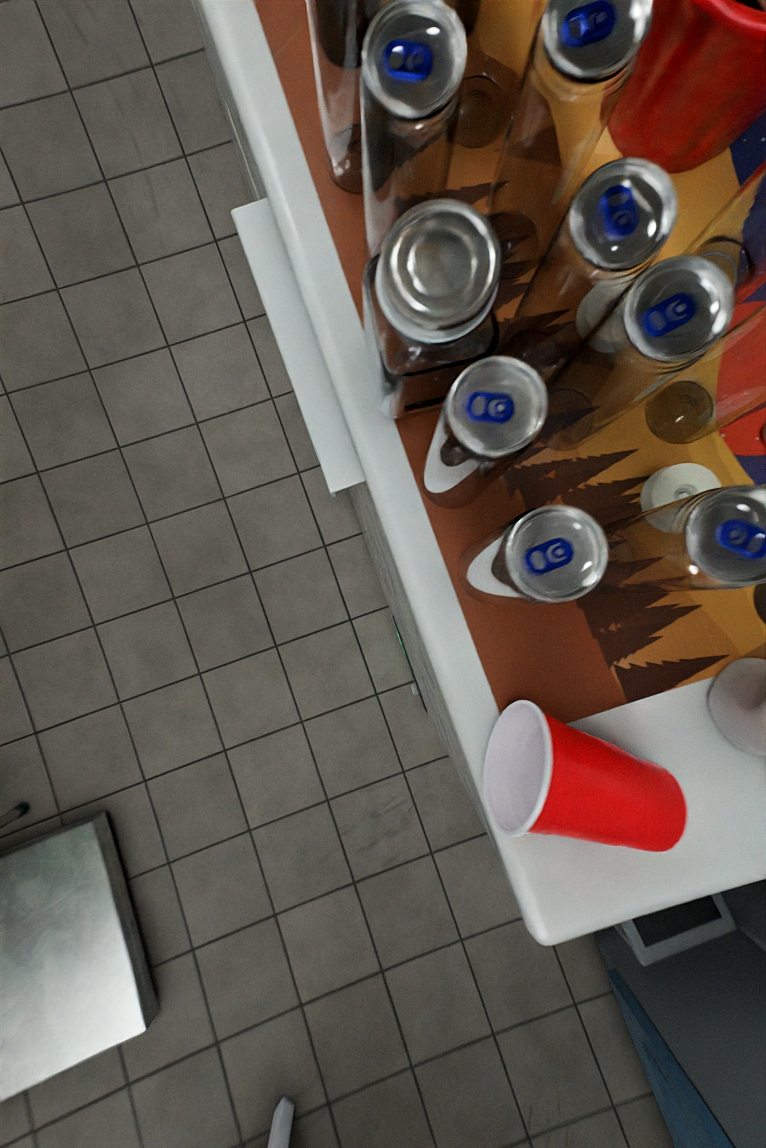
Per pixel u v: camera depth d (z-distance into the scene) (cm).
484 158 45.8
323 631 130.2
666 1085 100.9
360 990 127.4
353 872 128.2
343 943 127.7
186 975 127.3
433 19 30.0
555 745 36.3
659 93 40.1
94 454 131.5
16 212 133.3
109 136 134.0
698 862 43.9
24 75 134.3
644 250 29.7
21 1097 126.4
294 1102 126.6
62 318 132.5
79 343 132.5
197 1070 126.7
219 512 131.1
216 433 131.8
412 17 30.0
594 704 44.2
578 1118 127.0
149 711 129.3
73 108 134.2
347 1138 126.4
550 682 44.3
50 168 133.7
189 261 133.2
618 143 45.3
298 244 45.6
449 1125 126.6
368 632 130.2
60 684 129.4
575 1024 127.4
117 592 130.3
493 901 128.2
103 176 133.9
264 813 128.6
